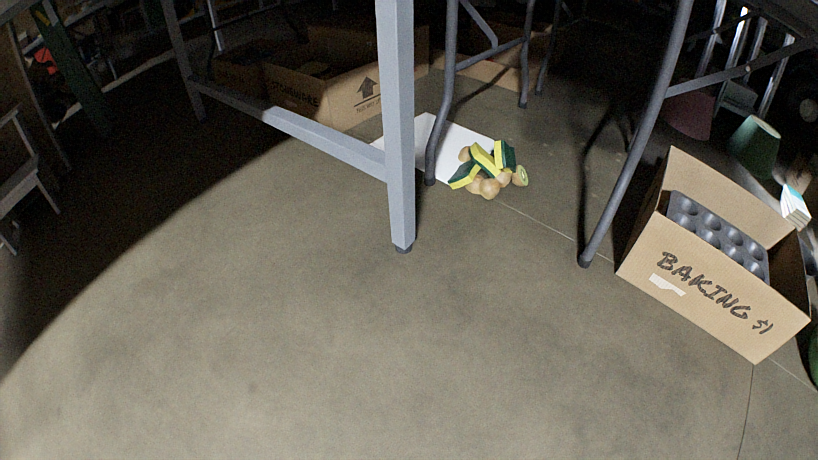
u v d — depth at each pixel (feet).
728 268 1.548
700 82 1.752
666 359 1.778
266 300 2.161
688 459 1.300
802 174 2.799
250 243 2.507
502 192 2.881
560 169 3.122
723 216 2.257
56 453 1.126
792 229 1.723
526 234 2.551
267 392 1.732
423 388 1.780
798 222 2.505
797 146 4.357
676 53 1.291
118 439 1.364
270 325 2.034
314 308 2.129
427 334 2.010
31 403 1.299
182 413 1.577
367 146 2.094
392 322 2.067
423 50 4.330
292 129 2.382
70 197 3.061
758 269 1.828
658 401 1.596
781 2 1.145
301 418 1.642
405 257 2.413
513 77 4.205
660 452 1.377
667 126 3.956
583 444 1.497
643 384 1.688
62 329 1.821
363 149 2.072
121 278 2.232
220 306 2.113
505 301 2.156
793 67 4.184
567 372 1.801
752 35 9.407
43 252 2.398
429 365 1.874
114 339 1.849
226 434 1.532
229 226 2.636
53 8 2.181
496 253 2.429
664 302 2.052
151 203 2.878
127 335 1.887
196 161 3.339
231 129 3.777
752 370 1.586
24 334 1.692
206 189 2.985
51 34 2.379
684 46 7.251
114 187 3.119
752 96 3.770
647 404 1.597
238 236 2.558
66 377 1.552
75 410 1.404
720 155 3.551
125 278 2.235
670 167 2.457
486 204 2.778
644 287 2.127
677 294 1.936
